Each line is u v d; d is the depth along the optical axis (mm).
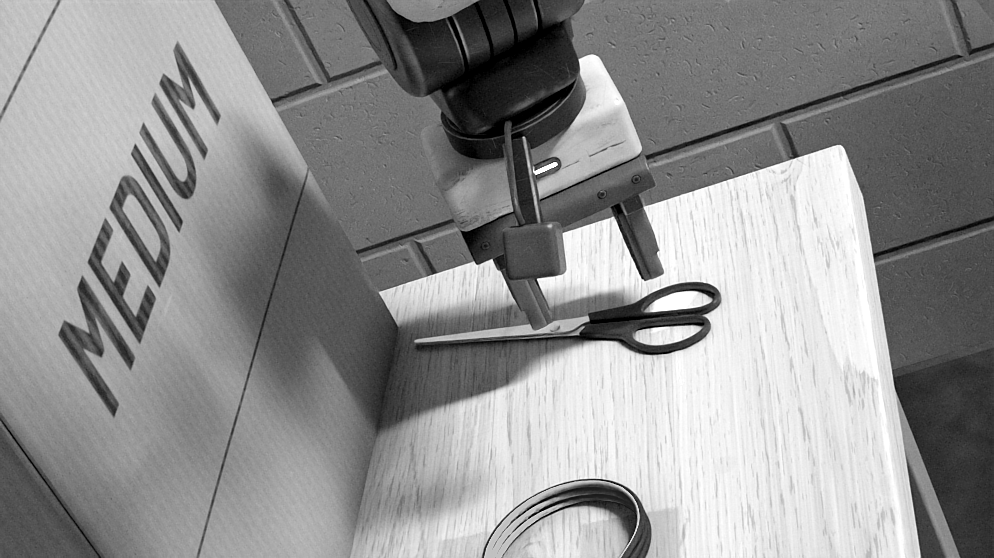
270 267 1013
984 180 2123
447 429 1059
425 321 1145
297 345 1018
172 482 861
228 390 934
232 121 1017
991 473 1877
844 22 2024
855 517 888
